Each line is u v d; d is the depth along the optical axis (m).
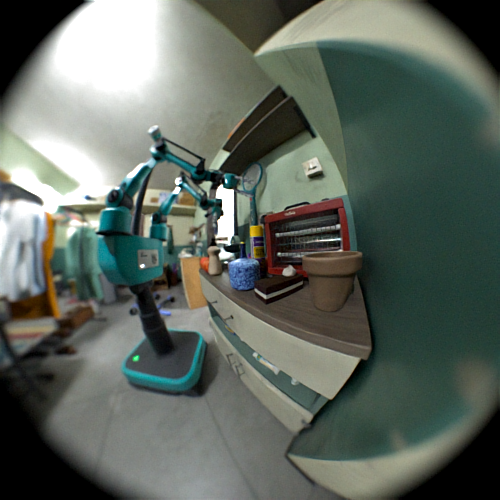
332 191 0.321
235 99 0.548
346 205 0.286
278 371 0.183
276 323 0.132
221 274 0.456
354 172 0.113
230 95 0.486
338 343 0.061
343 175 0.226
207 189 1.706
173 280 2.053
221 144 1.317
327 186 0.333
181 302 1.351
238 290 0.269
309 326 0.102
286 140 0.440
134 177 0.215
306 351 0.088
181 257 1.310
